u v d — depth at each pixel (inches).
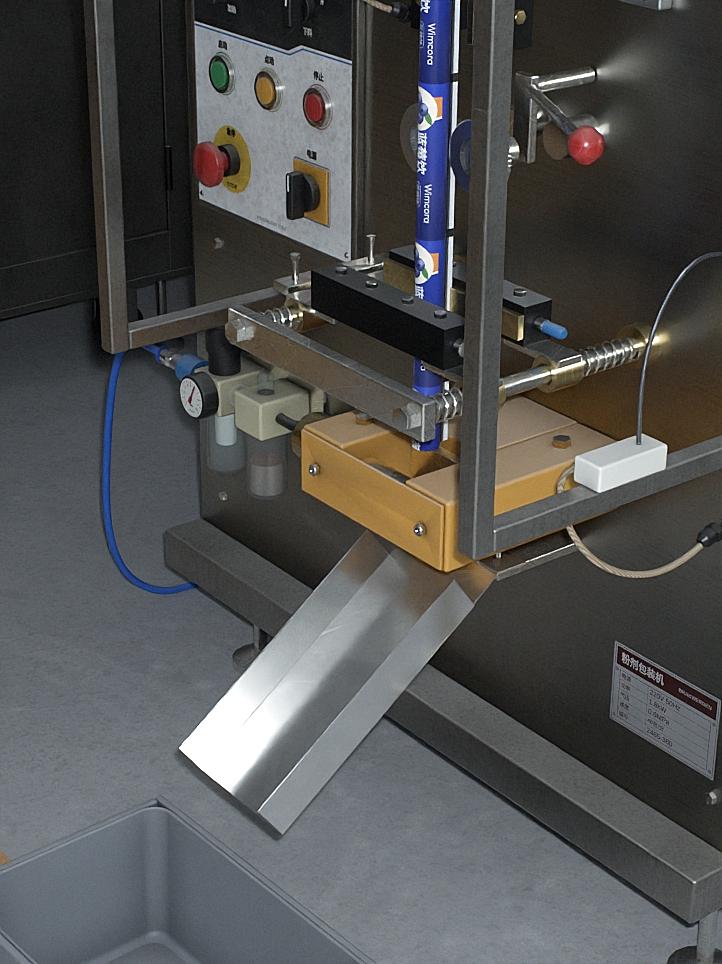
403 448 58.42
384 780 72.73
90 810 70.89
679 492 55.86
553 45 55.19
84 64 99.90
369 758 74.04
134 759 73.87
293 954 58.70
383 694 56.47
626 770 61.03
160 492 94.58
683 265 53.40
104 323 57.58
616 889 66.93
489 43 41.02
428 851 68.80
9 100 97.99
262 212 68.47
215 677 79.23
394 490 55.07
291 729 58.04
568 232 56.72
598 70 54.04
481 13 40.98
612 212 55.06
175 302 118.15
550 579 61.56
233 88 67.89
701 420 54.40
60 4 97.88
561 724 63.06
